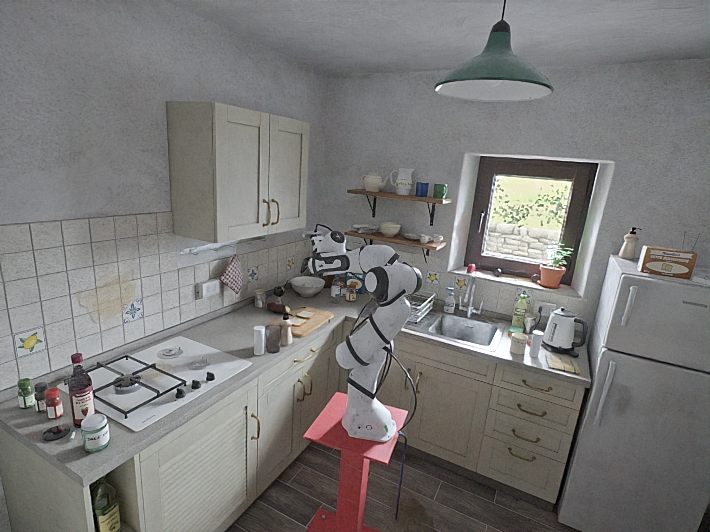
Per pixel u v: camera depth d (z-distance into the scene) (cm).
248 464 191.9
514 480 223.6
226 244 229.8
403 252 288.3
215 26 195.6
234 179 185.9
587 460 200.0
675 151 206.8
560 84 224.1
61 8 138.8
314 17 178.7
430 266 280.9
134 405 146.8
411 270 137.5
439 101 256.6
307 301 269.8
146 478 138.4
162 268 194.0
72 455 121.8
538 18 157.9
